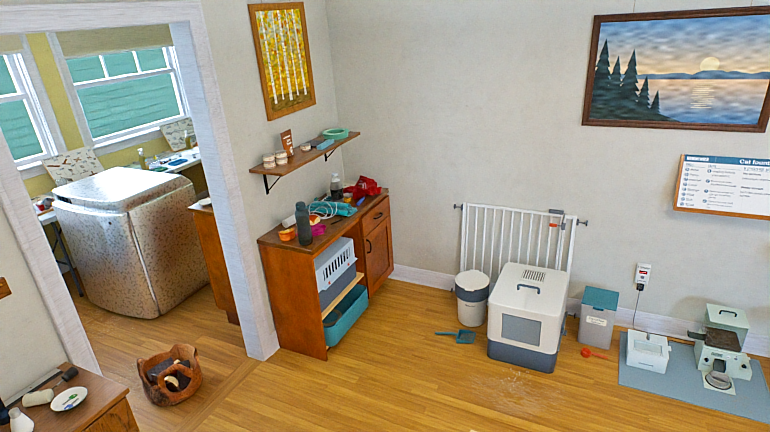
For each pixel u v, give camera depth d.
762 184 2.403
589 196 2.868
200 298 3.711
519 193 3.056
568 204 2.944
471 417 2.497
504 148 2.980
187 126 5.148
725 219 2.598
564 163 2.854
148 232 3.293
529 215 3.086
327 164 3.391
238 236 2.631
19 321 1.695
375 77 3.176
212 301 3.661
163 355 2.909
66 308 1.825
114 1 1.855
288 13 2.780
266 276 2.881
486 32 2.751
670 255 2.800
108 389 1.679
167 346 3.197
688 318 2.903
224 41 2.380
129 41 4.492
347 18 3.096
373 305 3.475
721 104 2.389
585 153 2.778
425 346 3.028
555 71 2.672
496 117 2.923
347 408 2.604
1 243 1.613
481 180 3.136
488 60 2.808
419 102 3.108
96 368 1.970
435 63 2.957
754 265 2.627
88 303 3.751
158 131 4.921
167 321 3.459
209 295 3.742
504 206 3.138
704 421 2.394
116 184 3.390
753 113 2.348
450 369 2.827
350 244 3.100
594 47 2.524
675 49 2.381
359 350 3.033
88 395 1.659
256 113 2.656
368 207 3.170
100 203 3.120
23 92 3.879
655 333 3.010
